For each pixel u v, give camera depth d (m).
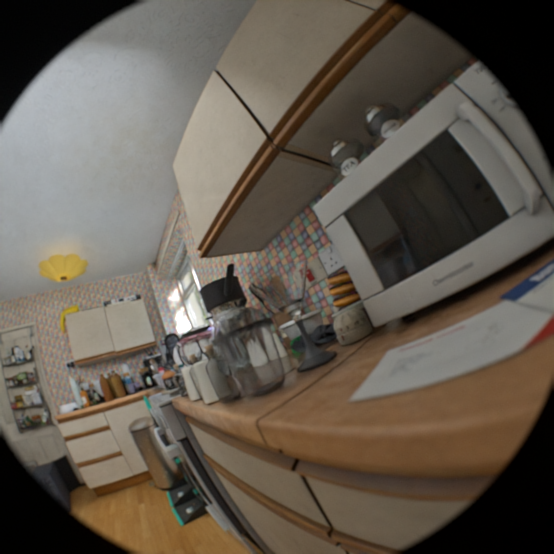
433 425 0.077
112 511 0.889
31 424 1.244
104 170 1.257
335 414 0.150
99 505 0.948
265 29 0.406
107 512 0.864
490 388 0.069
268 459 0.237
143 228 2.109
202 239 0.854
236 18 0.660
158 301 2.667
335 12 0.255
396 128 0.314
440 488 0.078
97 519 0.746
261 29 0.416
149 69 0.779
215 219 0.759
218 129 0.667
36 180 0.941
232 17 0.649
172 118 1.170
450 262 0.239
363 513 0.131
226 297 0.956
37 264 1.598
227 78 0.581
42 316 1.914
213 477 0.566
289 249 0.958
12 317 1.640
